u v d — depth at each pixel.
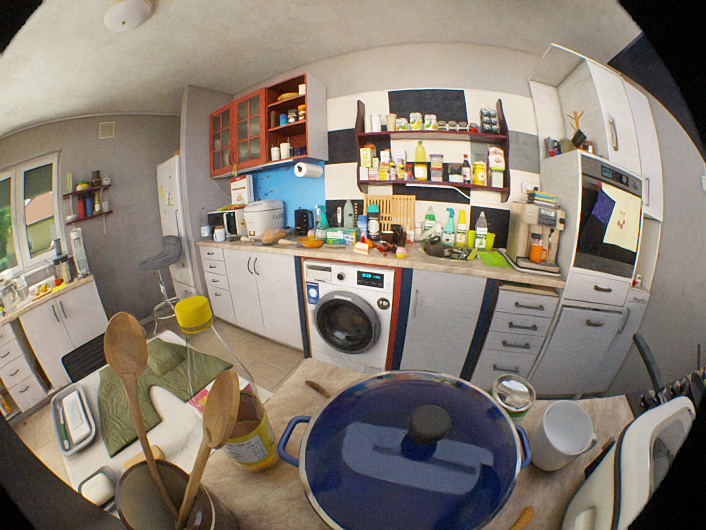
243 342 2.021
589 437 0.104
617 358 0.574
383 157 1.493
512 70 0.861
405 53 1.197
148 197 2.079
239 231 1.979
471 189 1.381
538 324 0.917
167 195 2.027
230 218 1.961
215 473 0.220
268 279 1.719
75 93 0.589
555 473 0.121
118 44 0.461
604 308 0.635
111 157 1.501
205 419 0.135
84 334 1.142
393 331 1.375
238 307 2.025
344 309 1.907
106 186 1.438
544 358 0.902
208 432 0.126
